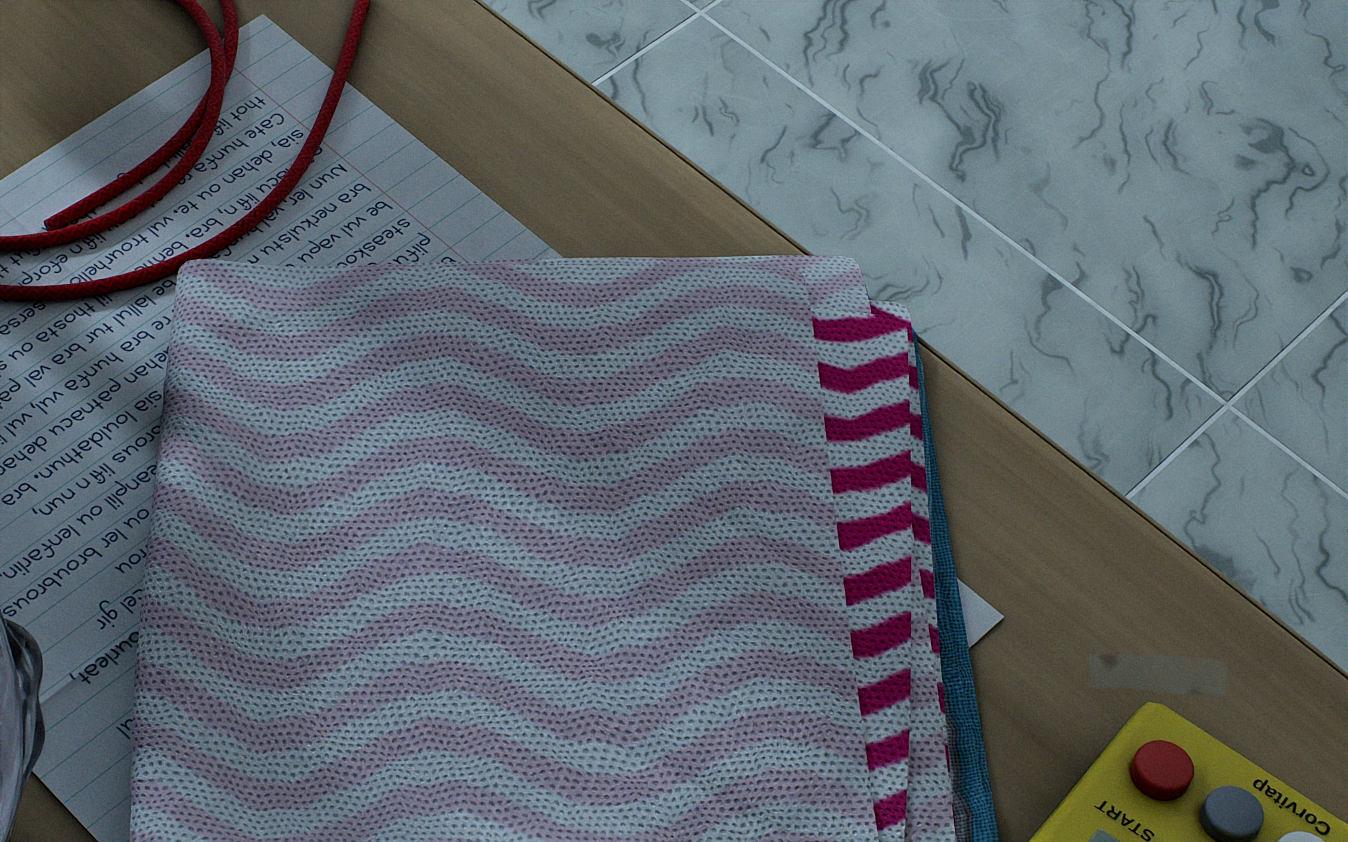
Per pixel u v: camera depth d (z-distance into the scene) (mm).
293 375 581
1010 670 557
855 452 579
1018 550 576
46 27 655
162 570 538
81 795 524
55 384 586
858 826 523
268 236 616
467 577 552
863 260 1589
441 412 577
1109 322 1571
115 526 564
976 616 564
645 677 540
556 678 538
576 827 517
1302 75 1710
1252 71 1709
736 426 580
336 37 658
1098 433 1520
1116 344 1561
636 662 542
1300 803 522
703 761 529
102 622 549
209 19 652
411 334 590
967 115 1667
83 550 560
